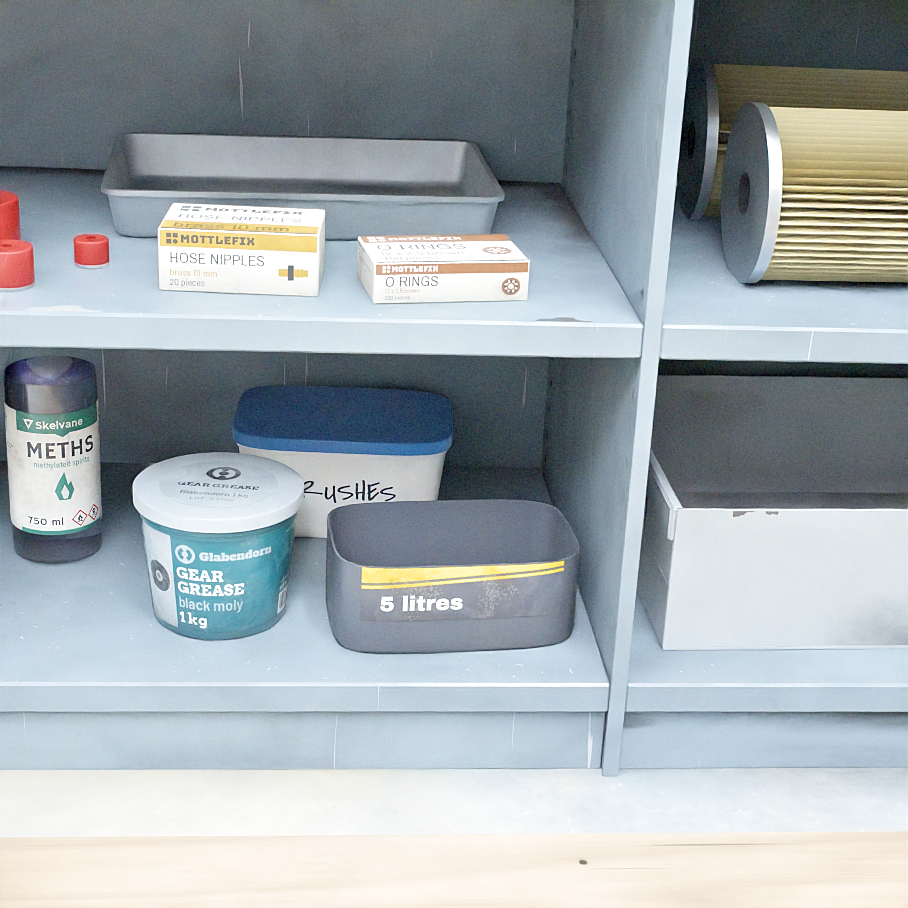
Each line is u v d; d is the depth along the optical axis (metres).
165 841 1.118
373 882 1.088
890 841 1.157
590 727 1.289
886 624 1.327
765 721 1.299
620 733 1.280
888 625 1.327
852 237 1.218
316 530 1.471
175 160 1.468
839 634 1.326
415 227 1.317
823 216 1.214
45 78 1.471
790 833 1.160
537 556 1.401
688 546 1.284
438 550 1.393
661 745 1.300
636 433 1.188
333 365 1.591
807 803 1.273
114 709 1.240
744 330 1.166
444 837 1.137
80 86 1.476
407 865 1.107
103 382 1.580
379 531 1.377
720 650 1.321
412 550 1.389
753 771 1.311
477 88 1.503
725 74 1.389
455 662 1.284
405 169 1.493
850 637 1.328
